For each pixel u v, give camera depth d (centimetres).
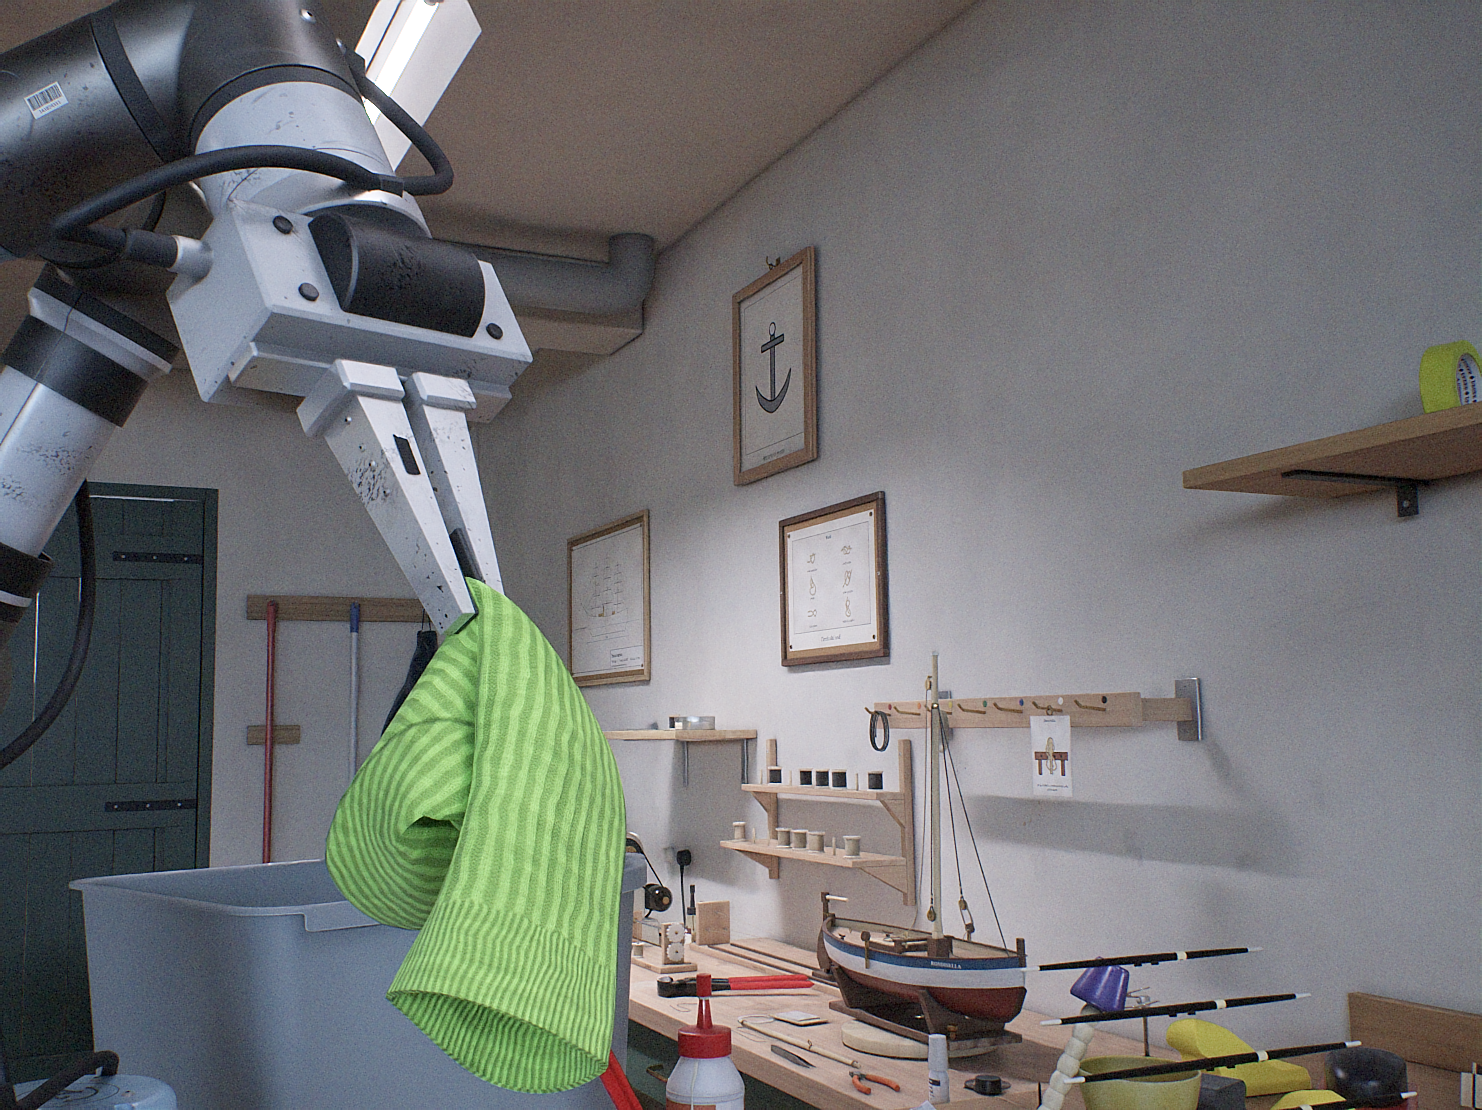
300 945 77.7
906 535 251.1
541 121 280.3
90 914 94.7
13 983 430.6
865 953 191.8
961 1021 183.9
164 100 50.4
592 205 324.3
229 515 466.2
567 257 359.0
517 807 39.6
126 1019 90.6
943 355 242.6
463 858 39.0
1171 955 107.5
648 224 336.5
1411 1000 157.9
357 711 476.9
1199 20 191.4
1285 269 176.8
